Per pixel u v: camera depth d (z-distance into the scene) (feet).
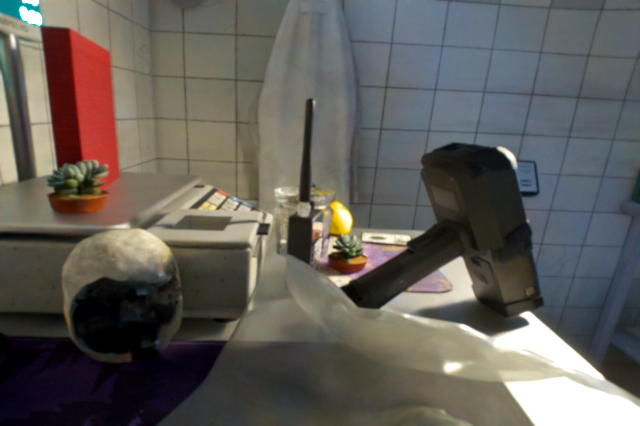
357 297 1.359
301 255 1.559
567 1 4.127
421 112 4.452
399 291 1.381
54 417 0.935
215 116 4.409
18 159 1.985
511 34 4.217
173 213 1.566
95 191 1.375
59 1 2.560
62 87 1.370
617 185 4.782
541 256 5.056
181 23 4.106
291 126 4.325
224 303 1.329
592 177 4.742
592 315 5.357
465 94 4.404
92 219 1.311
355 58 4.257
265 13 4.098
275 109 4.234
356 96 4.254
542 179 4.735
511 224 1.311
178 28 4.121
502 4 4.122
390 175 4.671
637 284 5.224
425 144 4.566
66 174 1.355
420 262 1.367
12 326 1.311
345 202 4.594
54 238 1.291
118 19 3.389
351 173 4.651
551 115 4.499
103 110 1.768
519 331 1.430
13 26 1.797
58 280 1.286
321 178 4.497
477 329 1.431
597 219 4.915
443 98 4.411
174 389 1.052
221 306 1.332
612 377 5.292
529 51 4.276
